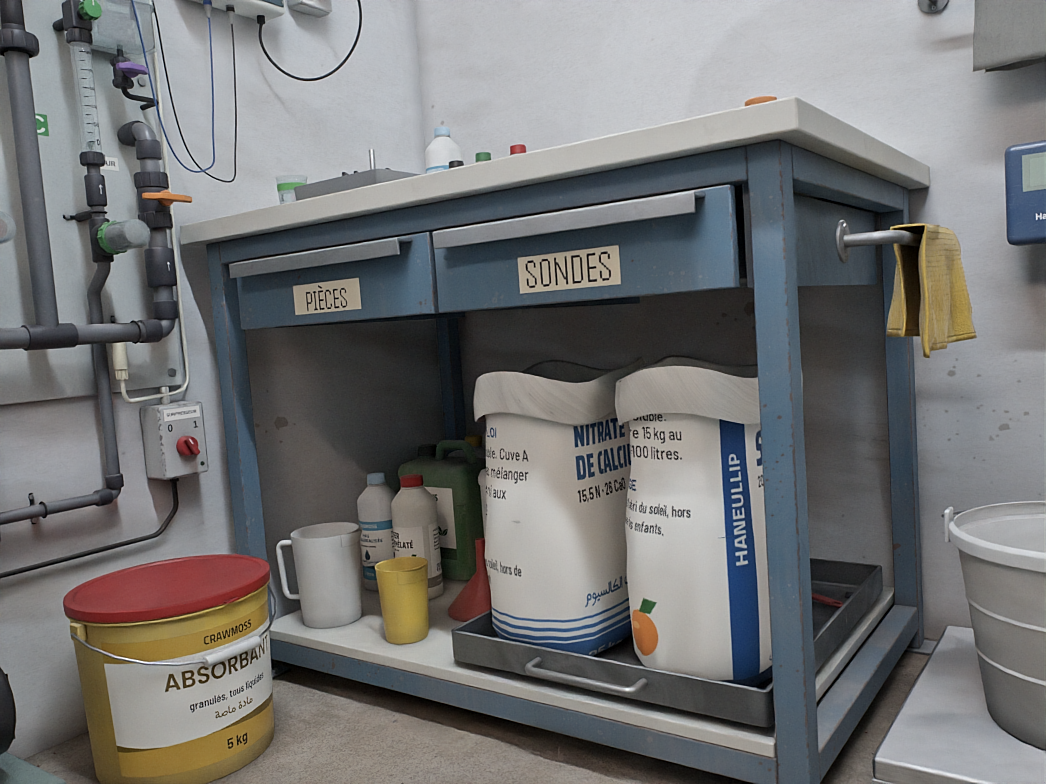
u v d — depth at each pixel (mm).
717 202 1000
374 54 2017
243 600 1284
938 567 1570
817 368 1657
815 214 1222
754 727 1096
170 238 1588
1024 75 1414
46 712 1399
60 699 1418
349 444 1940
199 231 1547
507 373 1256
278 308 1464
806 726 1025
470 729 1362
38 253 1312
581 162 1084
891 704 1346
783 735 1042
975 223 1477
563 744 1293
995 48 1346
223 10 1685
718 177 1015
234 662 1271
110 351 1481
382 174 1332
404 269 1290
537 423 1255
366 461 1981
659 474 1150
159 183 1462
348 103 1949
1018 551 994
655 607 1158
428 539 1699
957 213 1491
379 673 1442
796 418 1004
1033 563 979
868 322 1595
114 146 1491
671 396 1108
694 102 1742
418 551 1691
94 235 1369
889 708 1333
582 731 1214
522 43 1961
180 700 1225
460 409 2116
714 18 1700
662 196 1003
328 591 1571
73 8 1357
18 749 1364
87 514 1457
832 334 1634
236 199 1705
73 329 1349
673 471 1136
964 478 1529
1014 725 1059
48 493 1406
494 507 1309
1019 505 1216
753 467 1139
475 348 2133
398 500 1700
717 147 998
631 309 1874
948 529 1146
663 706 1173
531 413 1232
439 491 1817
